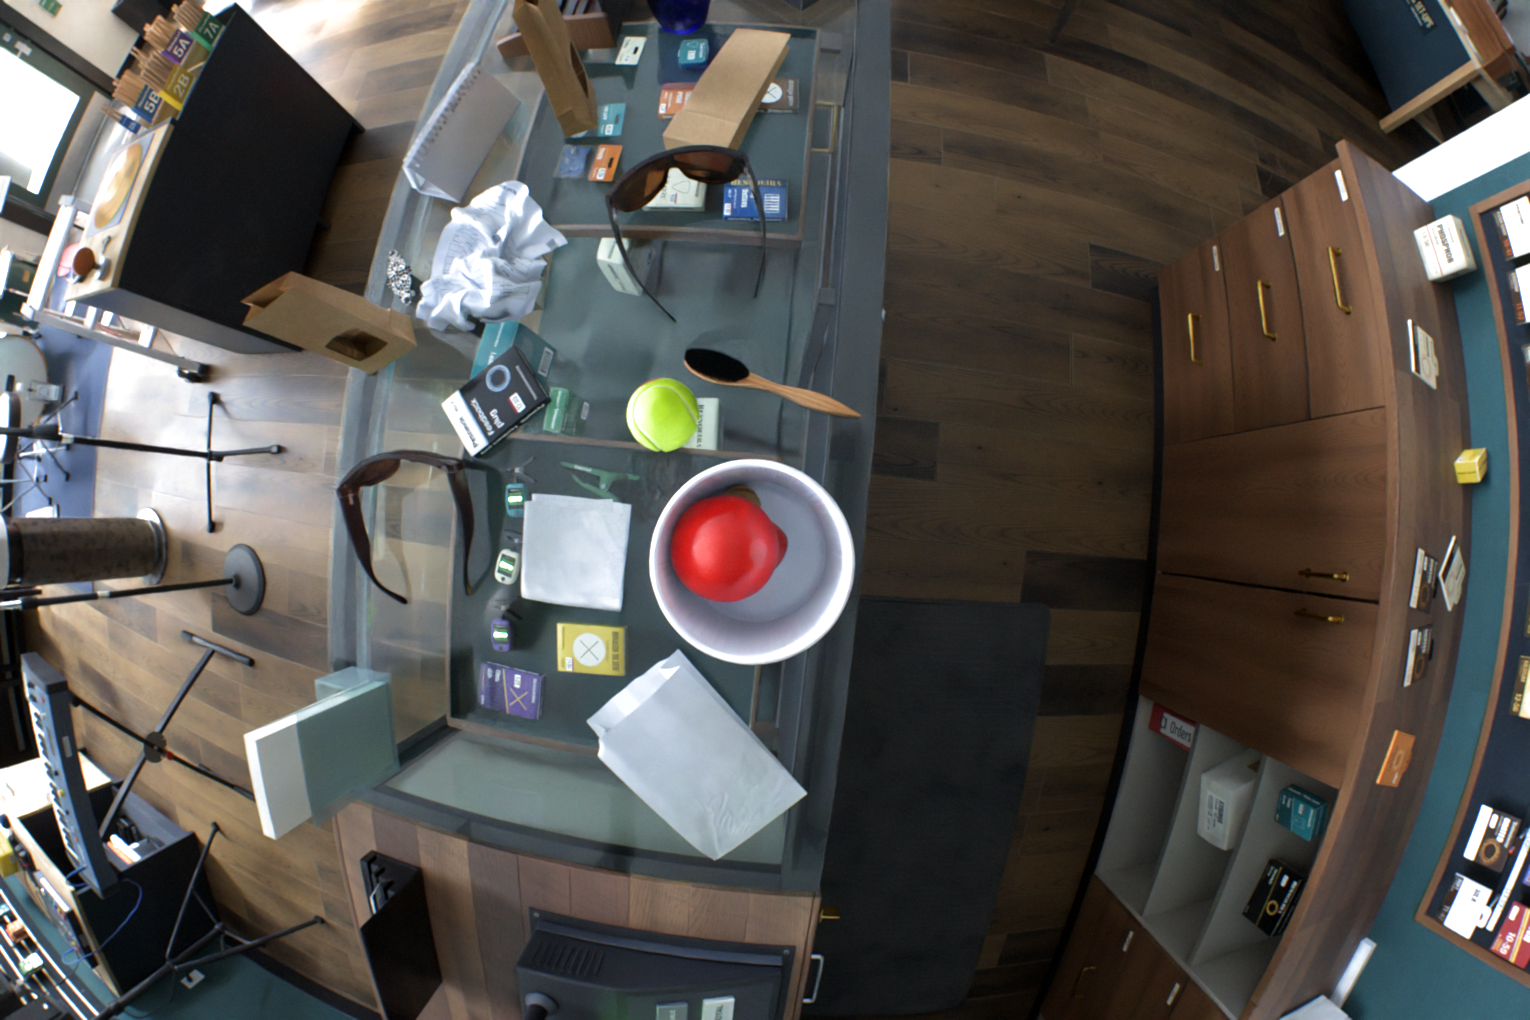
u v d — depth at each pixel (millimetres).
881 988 1445
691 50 807
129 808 1337
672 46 826
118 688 1458
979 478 1510
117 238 719
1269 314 967
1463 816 451
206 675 1470
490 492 797
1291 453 910
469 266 539
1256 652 952
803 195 789
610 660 770
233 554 1465
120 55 1438
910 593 1498
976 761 1476
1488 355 550
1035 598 1499
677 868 549
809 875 549
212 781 1453
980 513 1506
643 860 549
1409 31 1100
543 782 725
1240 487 1074
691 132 527
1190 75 1573
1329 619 732
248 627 1480
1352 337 724
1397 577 605
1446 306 626
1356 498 721
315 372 1512
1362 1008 467
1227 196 1552
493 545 795
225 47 800
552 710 787
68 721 686
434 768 687
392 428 1507
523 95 1547
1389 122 1515
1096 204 1543
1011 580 1501
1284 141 1570
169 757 1110
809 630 436
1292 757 773
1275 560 936
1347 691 676
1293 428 905
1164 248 1540
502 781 701
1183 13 1589
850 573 416
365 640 577
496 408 537
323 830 1456
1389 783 585
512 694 767
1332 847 588
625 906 538
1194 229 1544
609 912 538
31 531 833
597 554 548
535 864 539
